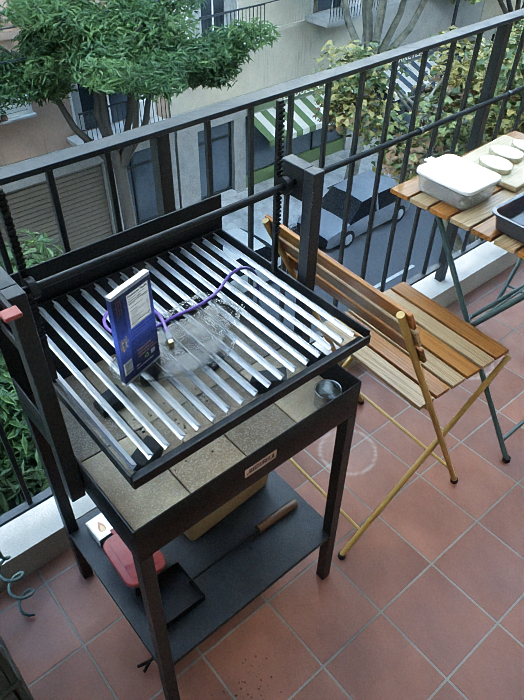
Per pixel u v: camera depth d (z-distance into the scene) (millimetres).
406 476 1646
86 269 870
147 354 973
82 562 1575
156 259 1218
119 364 931
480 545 1711
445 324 1660
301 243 1123
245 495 1531
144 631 1318
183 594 1373
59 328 1058
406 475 1647
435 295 2364
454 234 2292
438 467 1900
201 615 1344
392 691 1439
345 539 1717
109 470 1071
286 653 1495
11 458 1450
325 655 1493
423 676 1463
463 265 2511
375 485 1848
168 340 1026
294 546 1465
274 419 1161
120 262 1176
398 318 1106
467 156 1801
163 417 917
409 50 1599
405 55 1589
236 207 997
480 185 1583
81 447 1107
